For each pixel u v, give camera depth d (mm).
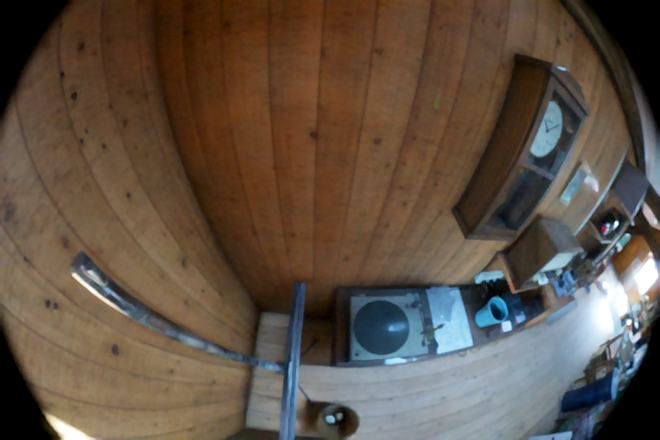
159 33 207
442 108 383
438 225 683
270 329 1395
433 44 272
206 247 714
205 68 317
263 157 510
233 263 933
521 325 794
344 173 544
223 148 485
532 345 1108
